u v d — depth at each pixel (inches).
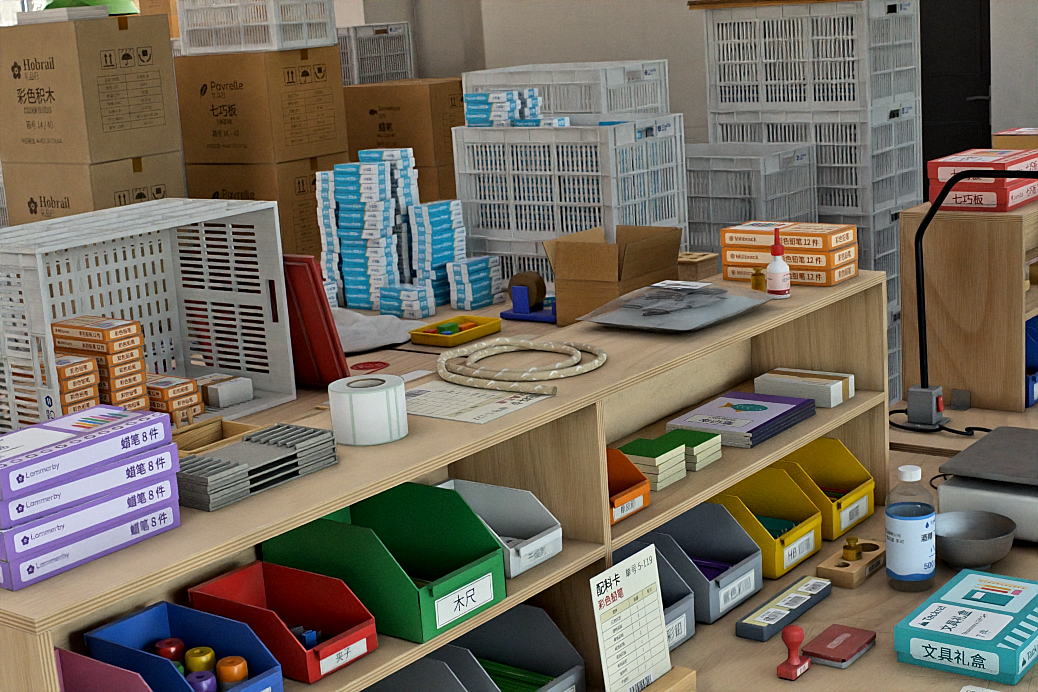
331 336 148.67
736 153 236.79
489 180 195.37
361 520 76.22
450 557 73.11
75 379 132.89
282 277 147.19
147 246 153.35
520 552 73.92
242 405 146.77
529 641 79.29
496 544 71.18
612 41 362.20
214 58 283.53
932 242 125.76
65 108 247.90
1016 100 292.23
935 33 315.71
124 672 59.31
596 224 186.97
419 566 74.47
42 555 55.01
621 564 75.85
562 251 172.18
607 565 78.42
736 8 235.20
